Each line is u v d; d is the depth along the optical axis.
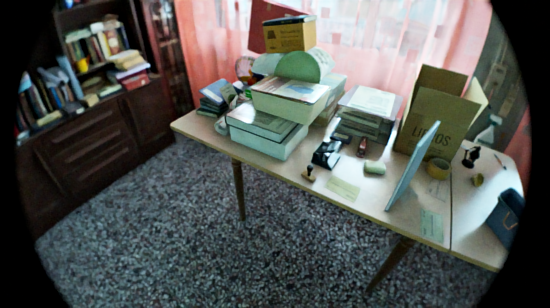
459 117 0.841
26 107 1.242
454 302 1.134
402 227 0.750
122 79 1.724
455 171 0.968
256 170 2.040
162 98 2.018
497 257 0.625
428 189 0.885
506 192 0.690
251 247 1.468
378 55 1.320
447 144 0.926
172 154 2.205
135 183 1.891
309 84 1.045
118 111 1.701
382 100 1.181
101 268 1.295
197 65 2.227
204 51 2.030
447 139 0.916
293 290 1.256
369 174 0.957
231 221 1.622
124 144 1.829
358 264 1.374
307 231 1.564
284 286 1.274
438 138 0.936
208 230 1.560
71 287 1.161
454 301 1.139
